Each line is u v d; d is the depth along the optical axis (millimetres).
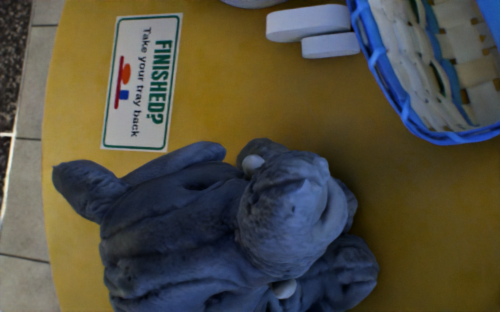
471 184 466
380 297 483
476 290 455
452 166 473
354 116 510
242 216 257
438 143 377
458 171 471
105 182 362
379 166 496
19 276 1613
